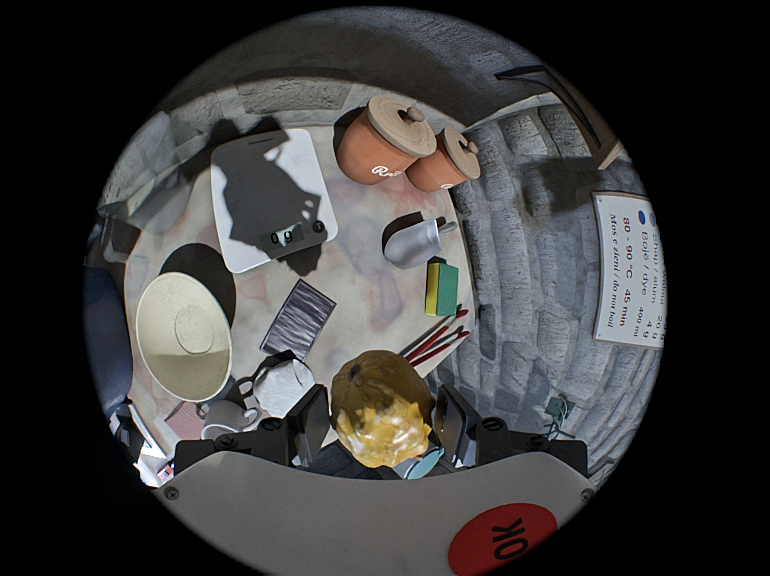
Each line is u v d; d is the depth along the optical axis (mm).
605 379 164
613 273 132
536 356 406
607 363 166
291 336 246
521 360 459
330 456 1142
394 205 328
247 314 212
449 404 74
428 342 378
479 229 449
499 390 569
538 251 325
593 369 214
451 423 67
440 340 428
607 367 164
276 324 233
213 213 168
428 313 380
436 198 394
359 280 301
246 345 212
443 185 313
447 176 283
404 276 351
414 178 330
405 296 356
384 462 67
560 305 308
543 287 343
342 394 81
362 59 83
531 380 432
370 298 314
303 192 221
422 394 84
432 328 407
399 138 166
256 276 216
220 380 149
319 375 273
